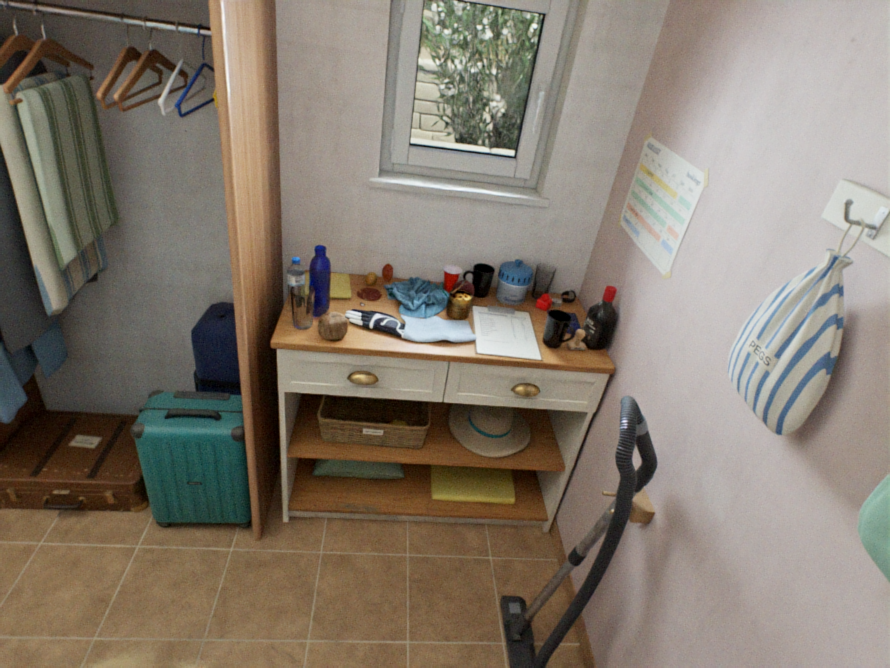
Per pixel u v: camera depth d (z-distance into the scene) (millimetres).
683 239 1478
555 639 1639
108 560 1938
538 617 1979
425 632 1878
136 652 1702
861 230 867
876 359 880
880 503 764
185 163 1847
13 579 1837
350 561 2064
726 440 1231
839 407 942
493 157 1976
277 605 1886
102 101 1272
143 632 1754
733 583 1170
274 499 2251
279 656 1749
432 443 2116
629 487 1223
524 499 2318
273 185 1781
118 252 2008
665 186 1593
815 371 914
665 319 1536
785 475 1050
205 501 1976
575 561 1647
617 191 1929
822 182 1020
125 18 1346
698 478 1323
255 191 1547
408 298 1943
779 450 1071
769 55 1195
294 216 1971
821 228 1013
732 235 1271
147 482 1908
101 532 2023
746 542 1141
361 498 2206
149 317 2165
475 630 1907
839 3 1015
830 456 952
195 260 2043
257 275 1659
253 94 1438
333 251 2056
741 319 1215
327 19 1639
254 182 1527
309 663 1744
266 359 1905
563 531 2172
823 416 974
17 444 2104
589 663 1817
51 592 1819
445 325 1855
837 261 895
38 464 2039
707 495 1283
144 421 1807
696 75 1481
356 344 1705
